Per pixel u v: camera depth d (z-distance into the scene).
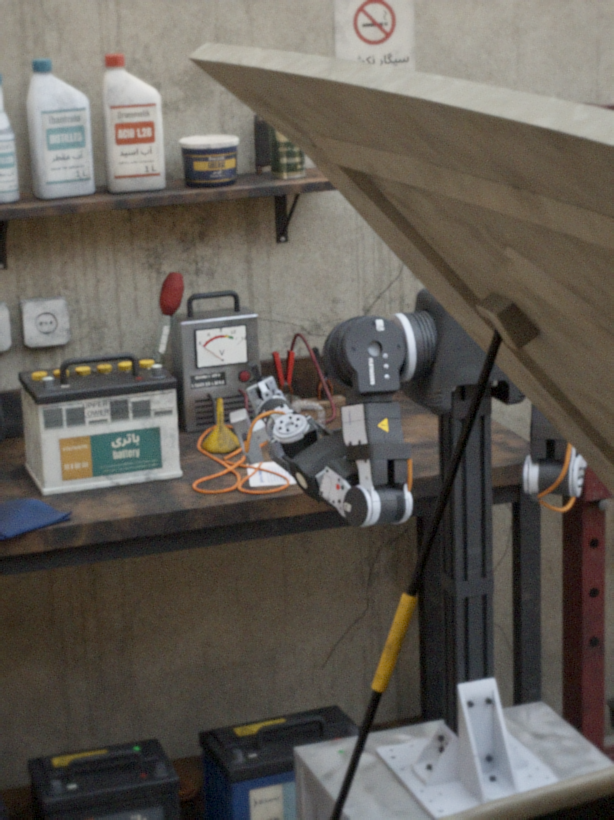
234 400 3.514
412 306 3.739
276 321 3.657
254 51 1.507
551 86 3.717
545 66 3.703
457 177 1.340
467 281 1.668
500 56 3.669
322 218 3.635
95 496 3.156
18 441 3.490
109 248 3.518
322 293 3.673
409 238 1.654
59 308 3.479
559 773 2.945
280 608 3.810
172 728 3.800
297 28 3.528
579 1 3.692
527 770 2.937
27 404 3.222
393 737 3.091
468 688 2.873
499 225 1.409
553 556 3.980
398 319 2.715
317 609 3.836
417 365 2.701
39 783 3.304
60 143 3.319
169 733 3.800
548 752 3.017
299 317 3.670
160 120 3.365
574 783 2.017
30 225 3.461
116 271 3.533
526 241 1.384
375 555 3.848
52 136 3.309
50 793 3.265
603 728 3.685
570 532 3.612
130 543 3.088
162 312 3.474
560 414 1.837
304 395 3.672
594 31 3.717
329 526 3.193
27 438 3.266
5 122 3.291
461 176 1.330
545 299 1.446
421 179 1.422
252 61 1.484
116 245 3.521
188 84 3.490
